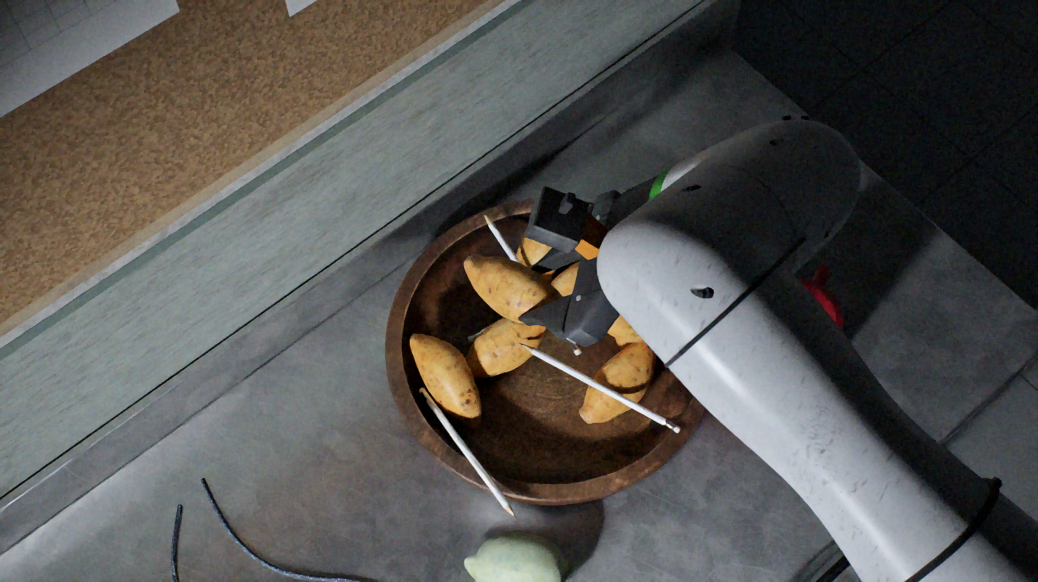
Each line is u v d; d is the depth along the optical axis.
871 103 2.587
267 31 0.966
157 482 1.313
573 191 1.470
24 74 0.828
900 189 2.491
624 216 0.986
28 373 1.113
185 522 1.292
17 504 1.230
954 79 2.612
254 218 1.182
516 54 1.295
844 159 0.887
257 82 1.002
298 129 1.089
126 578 1.266
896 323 1.385
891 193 1.462
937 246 1.429
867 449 0.775
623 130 1.508
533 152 1.451
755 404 0.785
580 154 1.494
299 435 1.334
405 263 1.429
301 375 1.367
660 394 1.334
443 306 1.380
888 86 2.606
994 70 2.621
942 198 2.480
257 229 1.199
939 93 2.596
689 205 0.807
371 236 1.363
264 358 1.363
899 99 2.591
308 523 1.290
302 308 1.341
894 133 2.552
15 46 0.806
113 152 0.945
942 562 0.754
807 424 0.778
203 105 0.977
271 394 1.357
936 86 2.605
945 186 2.492
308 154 1.166
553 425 1.322
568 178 1.478
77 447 1.247
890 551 0.771
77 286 1.072
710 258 0.786
